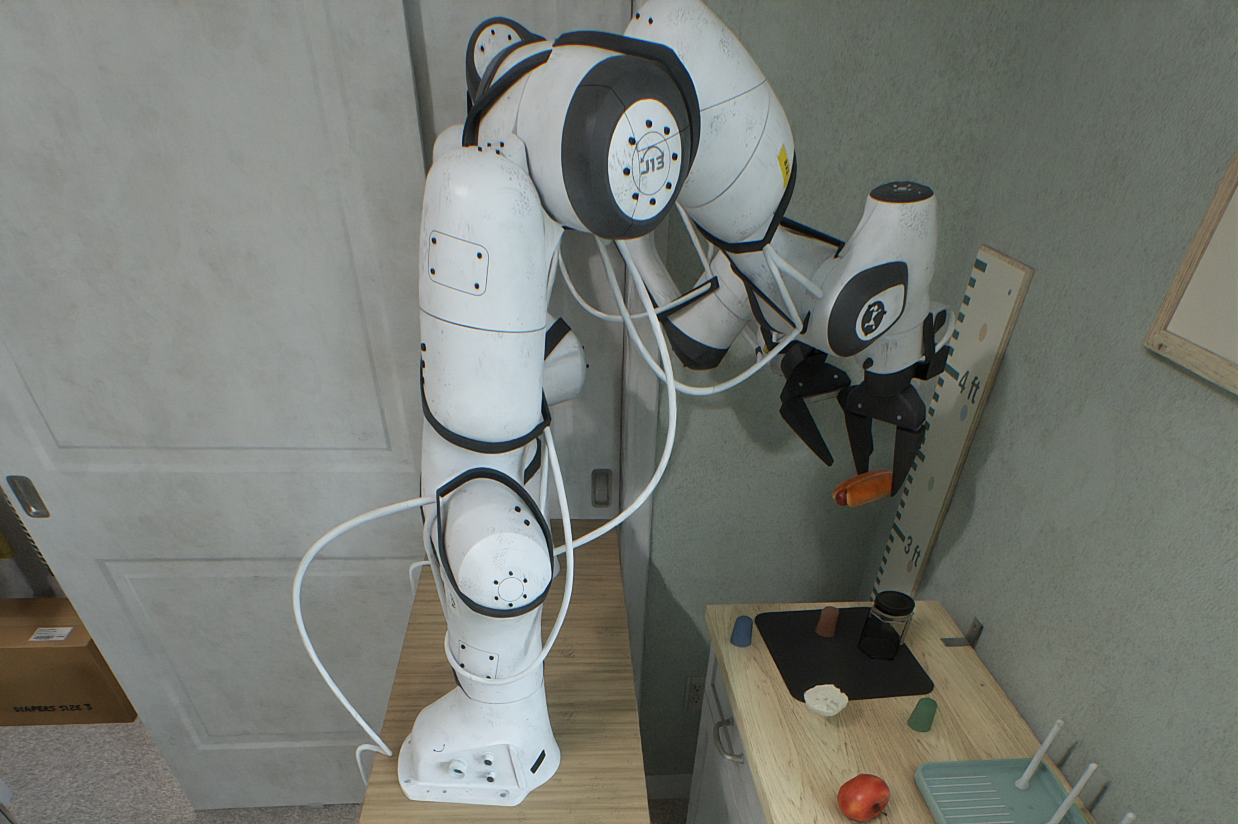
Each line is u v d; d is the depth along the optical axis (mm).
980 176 1232
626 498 1563
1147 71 893
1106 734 1009
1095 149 981
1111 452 977
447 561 703
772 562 1721
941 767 1056
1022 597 1175
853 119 1162
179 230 1187
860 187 1226
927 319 889
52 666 2212
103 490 1463
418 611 1266
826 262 820
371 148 1137
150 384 1340
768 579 1753
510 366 631
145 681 1797
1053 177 1062
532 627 824
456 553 691
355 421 1420
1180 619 881
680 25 560
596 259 1302
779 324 892
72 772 2231
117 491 1467
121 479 1451
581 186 546
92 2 1004
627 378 1401
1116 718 989
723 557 1698
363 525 1568
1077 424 1037
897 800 1025
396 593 1695
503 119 576
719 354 1150
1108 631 997
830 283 812
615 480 1592
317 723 1948
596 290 1335
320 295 1269
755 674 1213
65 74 1050
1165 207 876
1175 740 896
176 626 1699
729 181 643
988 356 1216
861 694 1183
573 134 528
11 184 1127
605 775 1010
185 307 1261
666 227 1227
